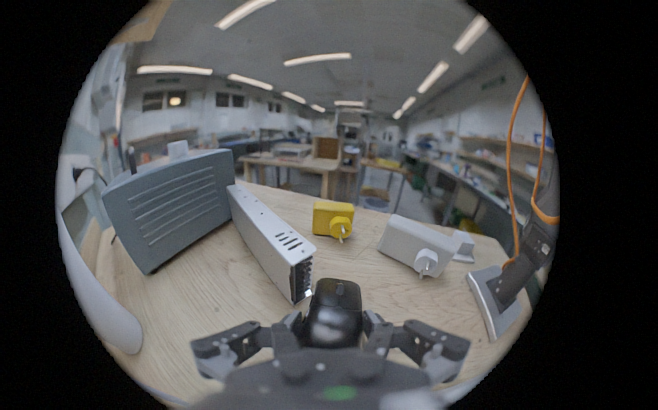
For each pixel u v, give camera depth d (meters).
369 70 2.316
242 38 1.178
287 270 0.107
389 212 2.150
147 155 1.437
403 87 2.682
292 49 1.759
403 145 6.240
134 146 1.266
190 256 0.176
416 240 0.165
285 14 0.772
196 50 1.045
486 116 0.727
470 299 0.084
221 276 0.158
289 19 0.888
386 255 0.209
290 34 1.268
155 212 0.122
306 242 0.126
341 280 0.156
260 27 0.992
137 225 0.096
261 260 0.170
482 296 0.066
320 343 0.075
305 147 1.987
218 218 0.238
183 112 2.097
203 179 0.193
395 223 0.190
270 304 0.135
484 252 0.152
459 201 1.683
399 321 0.104
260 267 0.185
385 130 9.727
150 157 1.549
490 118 0.649
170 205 0.146
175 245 0.157
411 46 0.962
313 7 0.644
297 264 0.112
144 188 0.104
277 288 0.157
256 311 0.123
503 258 0.102
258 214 0.164
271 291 0.151
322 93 4.851
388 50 1.324
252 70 2.540
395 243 0.191
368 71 2.395
